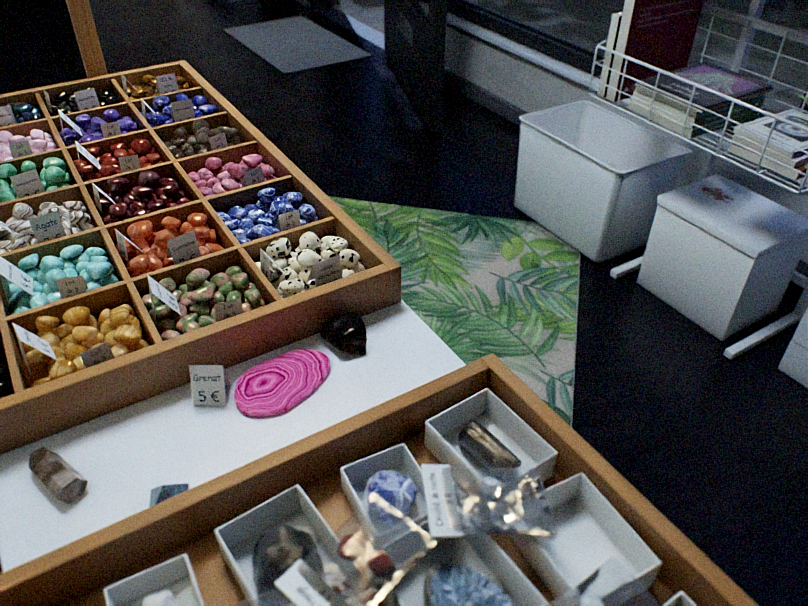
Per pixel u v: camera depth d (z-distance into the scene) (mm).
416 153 2602
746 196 1787
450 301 1883
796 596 1218
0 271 567
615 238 1989
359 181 2424
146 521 400
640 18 1622
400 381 551
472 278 1968
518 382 493
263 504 422
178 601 397
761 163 1465
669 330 1798
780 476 1428
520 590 389
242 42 3614
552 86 2580
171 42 3624
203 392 525
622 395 1611
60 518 448
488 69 2876
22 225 658
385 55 3410
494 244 2107
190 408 526
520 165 2175
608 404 1588
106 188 743
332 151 2610
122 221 669
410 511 447
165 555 421
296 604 360
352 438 461
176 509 407
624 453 1475
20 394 480
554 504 448
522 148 2137
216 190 744
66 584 389
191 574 389
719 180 1856
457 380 495
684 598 381
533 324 1808
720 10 1698
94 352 505
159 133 845
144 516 403
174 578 405
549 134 2000
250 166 783
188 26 3848
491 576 411
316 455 450
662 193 1987
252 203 734
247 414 520
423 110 2780
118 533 394
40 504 456
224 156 798
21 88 3106
